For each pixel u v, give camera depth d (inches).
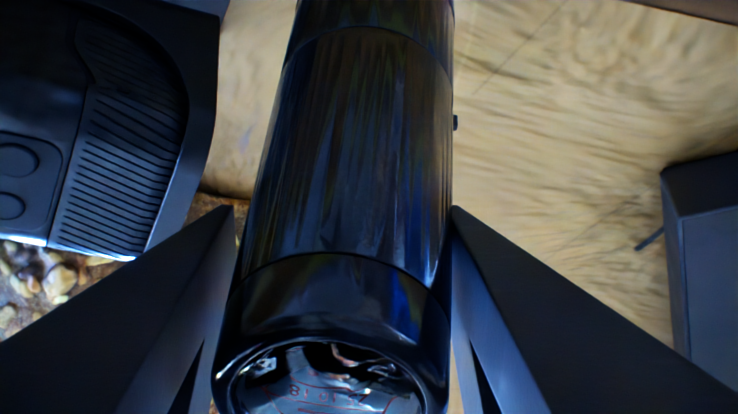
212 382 4.15
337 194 4.40
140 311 4.00
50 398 3.42
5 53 5.70
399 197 4.48
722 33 8.85
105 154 5.82
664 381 3.55
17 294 9.18
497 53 8.85
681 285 10.11
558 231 10.52
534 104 9.29
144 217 6.21
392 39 5.38
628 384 3.53
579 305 4.08
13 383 3.50
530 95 9.21
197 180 5.94
